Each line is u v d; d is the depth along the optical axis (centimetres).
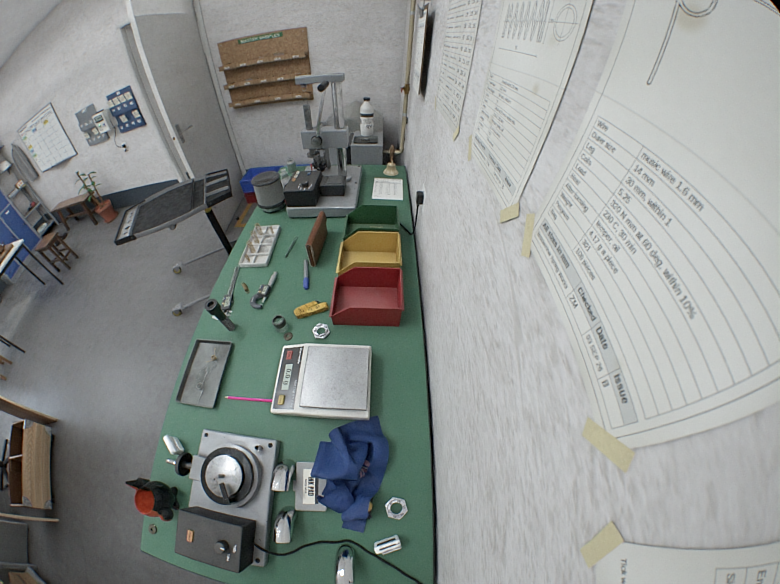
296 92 180.2
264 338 72.3
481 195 35.1
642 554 6.7
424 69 74.9
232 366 66.7
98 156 194.2
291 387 59.6
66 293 175.6
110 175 219.7
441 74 52.3
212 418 57.9
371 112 136.3
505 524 21.9
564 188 17.2
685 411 7.4
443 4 42.7
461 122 41.7
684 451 6.9
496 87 26.2
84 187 195.5
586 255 15.4
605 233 13.5
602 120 11.9
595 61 10.8
